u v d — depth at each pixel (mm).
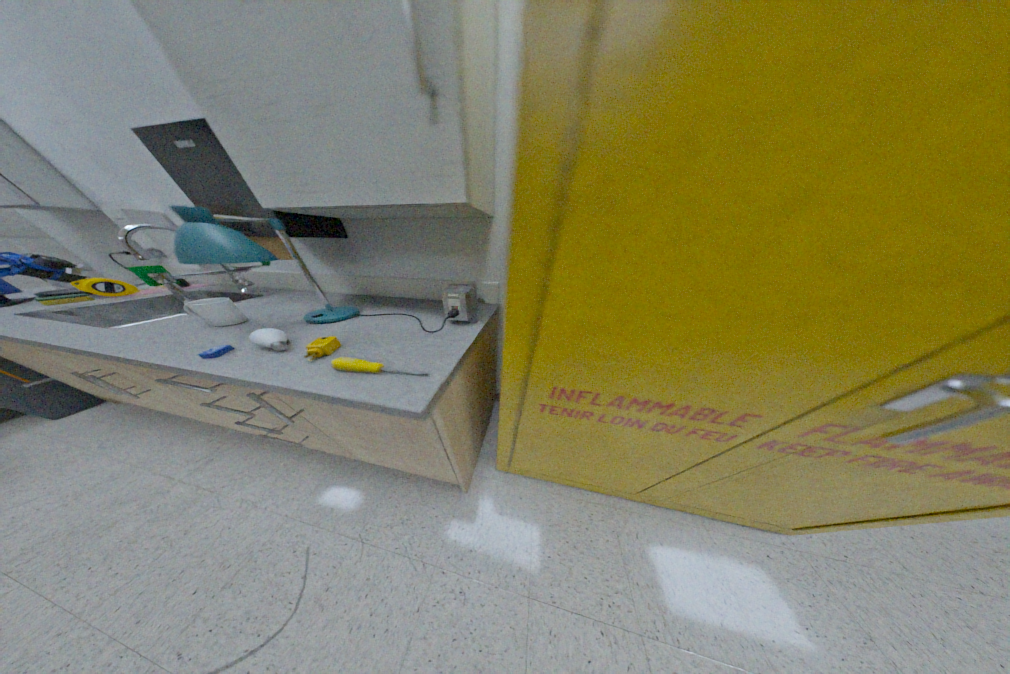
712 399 357
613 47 150
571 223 227
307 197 455
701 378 331
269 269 953
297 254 532
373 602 565
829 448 377
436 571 619
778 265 214
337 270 874
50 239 1135
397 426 463
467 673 474
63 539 675
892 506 456
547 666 483
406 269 800
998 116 137
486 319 656
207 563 629
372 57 299
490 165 492
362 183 413
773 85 146
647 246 227
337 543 674
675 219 207
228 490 812
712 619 546
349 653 495
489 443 1013
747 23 134
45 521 718
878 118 146
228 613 546
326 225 673
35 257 735
